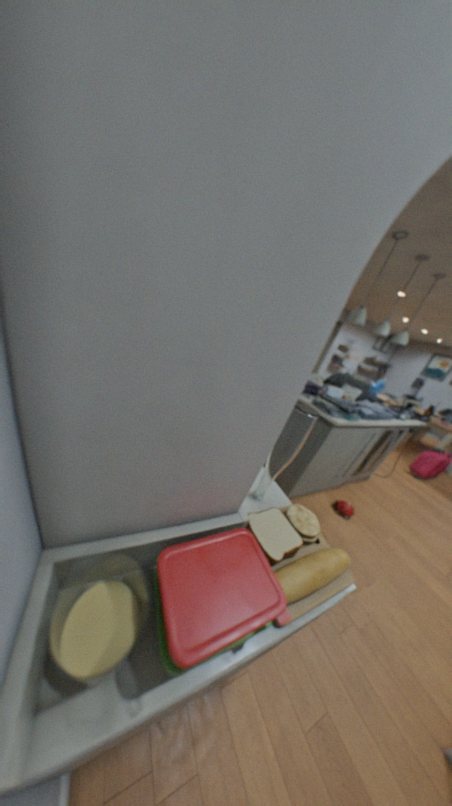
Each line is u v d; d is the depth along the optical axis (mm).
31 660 187
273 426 308
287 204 165
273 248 180
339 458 1761
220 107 123
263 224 167
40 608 218
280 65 122
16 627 195
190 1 98
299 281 205
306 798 572
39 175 112
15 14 83
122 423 215
